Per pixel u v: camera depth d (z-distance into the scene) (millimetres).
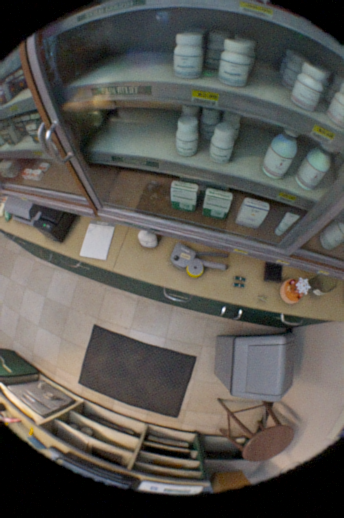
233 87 258
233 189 678
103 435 898
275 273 884
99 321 1633
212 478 598
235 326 1632
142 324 1637
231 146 386
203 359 1521
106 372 1443
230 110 278
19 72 267
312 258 570
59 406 952
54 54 213
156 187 677
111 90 285
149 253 935
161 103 506
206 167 423
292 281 813
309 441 524
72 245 947
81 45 262
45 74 214
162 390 1399
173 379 1442
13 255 1856
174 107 511
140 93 286
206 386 1421
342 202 312
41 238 961
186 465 690
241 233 612
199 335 1605
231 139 371
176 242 958
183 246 909
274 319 1132
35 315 1611
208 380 1443
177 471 569
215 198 541
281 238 606
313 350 1086
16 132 532
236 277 878
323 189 411
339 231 500
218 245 619
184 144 401
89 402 1237
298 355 1247
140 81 261
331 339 942
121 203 652
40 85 227
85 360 1474
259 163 433
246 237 606
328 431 449
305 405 843
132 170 709
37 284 1740
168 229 616
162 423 1265
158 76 273
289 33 207
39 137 329
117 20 254
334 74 204
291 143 329
